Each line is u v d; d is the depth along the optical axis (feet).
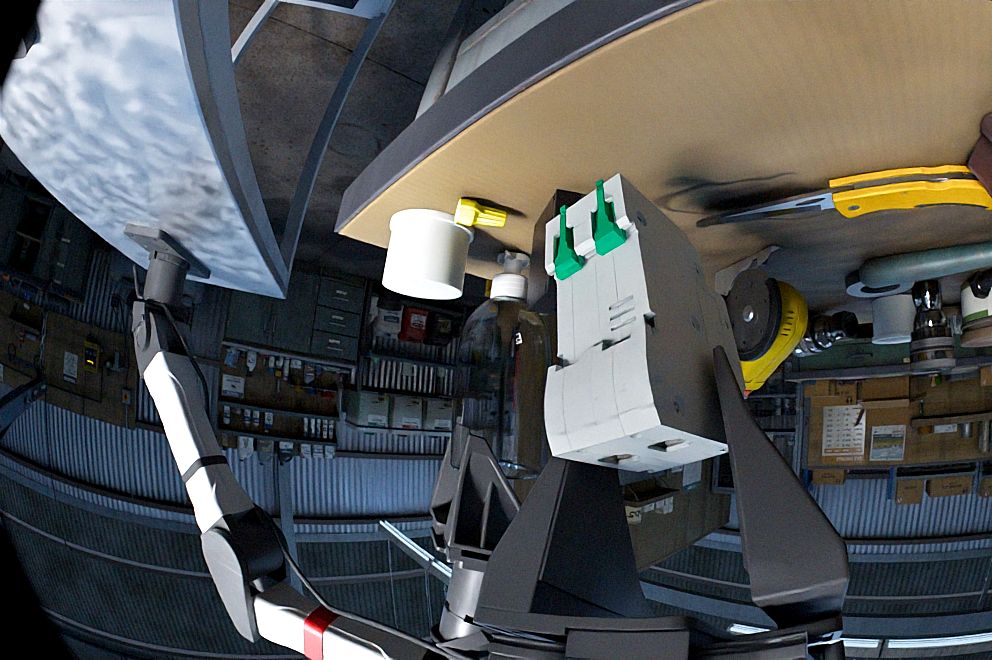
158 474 6.899
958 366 4.696
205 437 0.916
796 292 0.988
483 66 0.583
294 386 11.593
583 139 0.607
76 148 0.280
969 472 8.845
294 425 11.354
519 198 0.812
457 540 0.784
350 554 12.184
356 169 5.773
